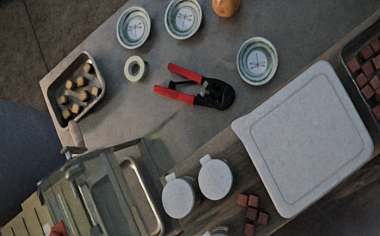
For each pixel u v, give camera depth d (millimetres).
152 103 805
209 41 784
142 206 784
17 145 1224
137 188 791
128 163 798
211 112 768
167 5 819
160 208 777
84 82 837
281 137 532
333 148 510
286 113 533
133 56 808
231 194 627
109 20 856
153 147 794
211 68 777
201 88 779
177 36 781
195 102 761
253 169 621
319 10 727
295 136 527
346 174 501
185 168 653
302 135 524
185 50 797
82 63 855
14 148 1204
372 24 589
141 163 798
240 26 769
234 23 773
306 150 520
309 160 518
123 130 817
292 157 525
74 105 833
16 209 1262
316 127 520
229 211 625
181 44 800
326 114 518
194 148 770
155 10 826
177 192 553
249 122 547
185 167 653
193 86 784
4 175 1139
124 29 831
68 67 838
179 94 770
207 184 542
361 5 704
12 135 1212
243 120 550
